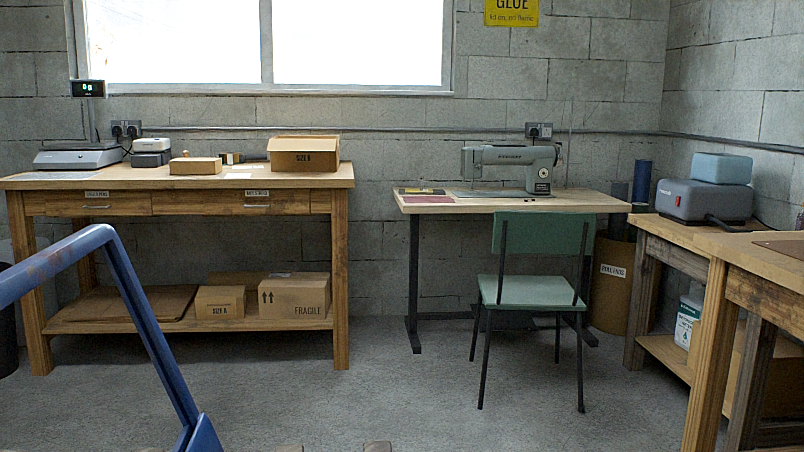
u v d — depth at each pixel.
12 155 2.924
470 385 2.527
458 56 3.041
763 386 1.843
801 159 2.190
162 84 3.019
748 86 2.485
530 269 3.355
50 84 2.867
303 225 3.163
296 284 2.671
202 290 2.701
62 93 2.883
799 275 1.216
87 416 2.212
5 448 1.982
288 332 3.067
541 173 2.845
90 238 0.794
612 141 3.229
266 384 2.508
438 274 3.305
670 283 3.134
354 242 3.214
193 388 2.457
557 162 2.850
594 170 3.258
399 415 2.280
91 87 2.793
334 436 2.130
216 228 3.120
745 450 1.742
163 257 3.125
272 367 2.667
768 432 1.904
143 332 0.900
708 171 2.365
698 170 2.435
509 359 2.784
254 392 2.437
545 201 2.744
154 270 3.137
